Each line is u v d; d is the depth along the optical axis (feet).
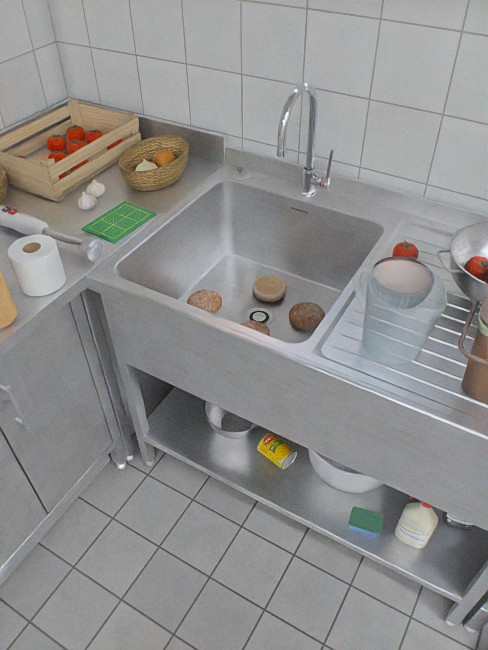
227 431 5.757
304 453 5.931
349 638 5.156
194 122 5.847
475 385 3.443
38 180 5.321
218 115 5.633
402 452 3.846
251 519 6.072
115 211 5.236
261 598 5.444
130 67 5.823
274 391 4.189
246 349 4.011
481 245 4.428
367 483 5.386
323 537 5.909
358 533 5.259
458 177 4.736
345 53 4.575
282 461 5.638
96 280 4.486
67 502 5.987
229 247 6.187
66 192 5.470
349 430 4.006
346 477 5.325
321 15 4.478
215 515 6.111
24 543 5.252
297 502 5.509
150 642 5.147
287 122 4.403
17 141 5.828
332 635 5.179
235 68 5.195
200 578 5.597
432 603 5.378
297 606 5.383
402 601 5.400
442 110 4.455
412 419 3.553
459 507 3.897
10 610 5.359
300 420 4.249
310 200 5.346
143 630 5.227
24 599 5.439
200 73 5.428
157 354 4.747
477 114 4.331
